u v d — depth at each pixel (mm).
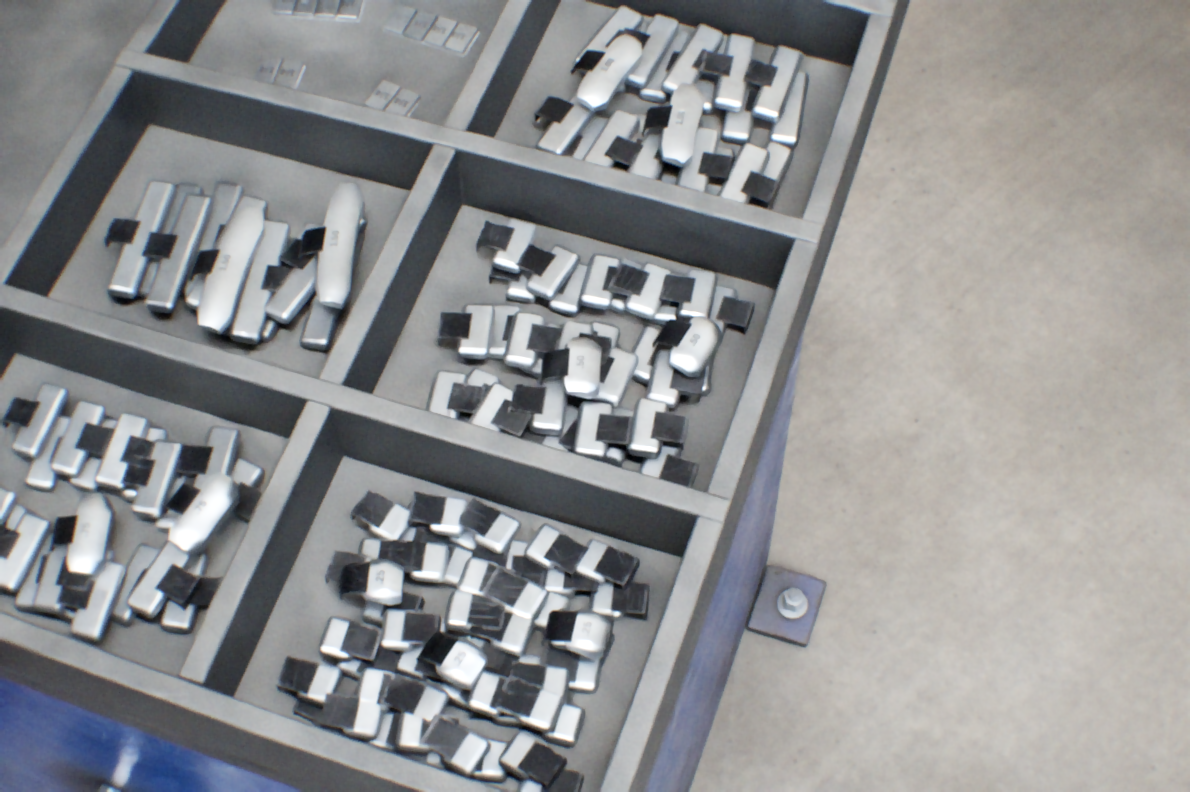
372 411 763
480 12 940
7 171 894
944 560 1719
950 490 1758
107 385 826
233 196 871
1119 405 1804
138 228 852
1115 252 1903
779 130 885
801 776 1610
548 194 843
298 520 765
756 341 831
